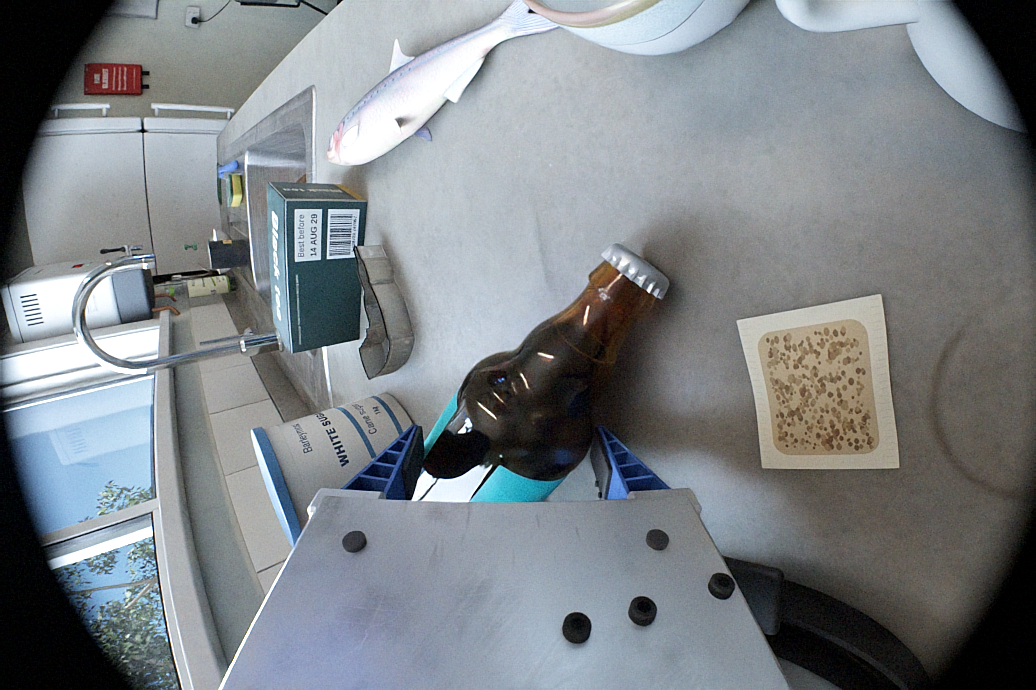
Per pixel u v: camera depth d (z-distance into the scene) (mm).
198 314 1033
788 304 122
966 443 86
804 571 129
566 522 95
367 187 320
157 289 1247
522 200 197
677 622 68
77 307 416
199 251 1370
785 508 132
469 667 59
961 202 79
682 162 137
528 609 71
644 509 100
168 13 1362
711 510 156
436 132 237
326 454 281
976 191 75
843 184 102
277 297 340
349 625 64
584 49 153
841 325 109
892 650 96
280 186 300
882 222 96
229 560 357
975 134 71
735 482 146
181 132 1174
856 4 67
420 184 260
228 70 1730
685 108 131
